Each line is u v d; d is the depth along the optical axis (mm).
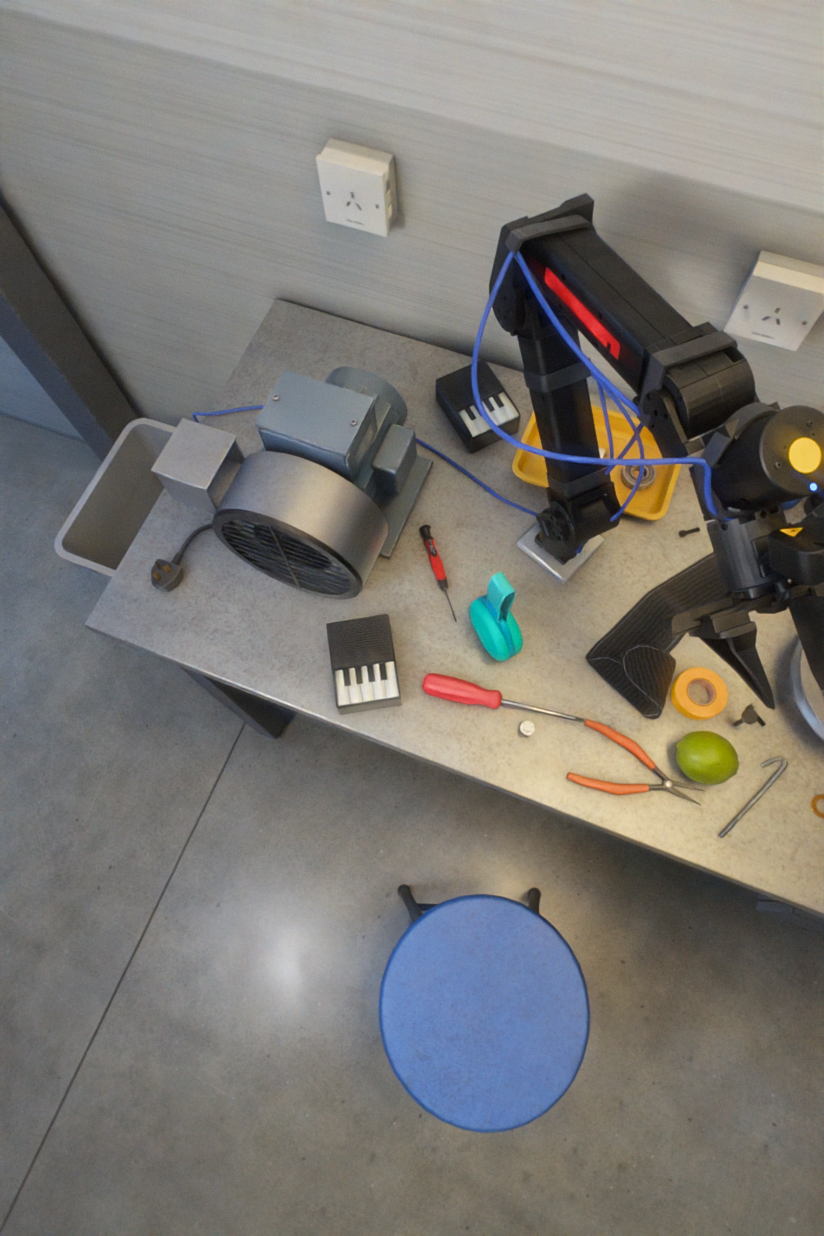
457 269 978
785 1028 1524
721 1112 1474
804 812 862
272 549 856
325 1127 1479
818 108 652
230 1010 1558
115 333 1465
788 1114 1470
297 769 1737
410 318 1099
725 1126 1465
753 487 505
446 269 986
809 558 473
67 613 1892
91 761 1754
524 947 1045
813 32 604
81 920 1628
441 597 969
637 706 902
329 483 800
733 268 824
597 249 630
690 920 1601
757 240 784
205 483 791
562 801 873
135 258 1220
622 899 1619
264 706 1557
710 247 812
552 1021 1011
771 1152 1448
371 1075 1510
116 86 918
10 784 1739
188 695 1807
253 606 971
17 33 902
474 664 936
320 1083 1507
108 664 1840
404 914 1618
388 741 903
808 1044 1513
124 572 993
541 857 1654
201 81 866
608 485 834
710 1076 1496
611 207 813
